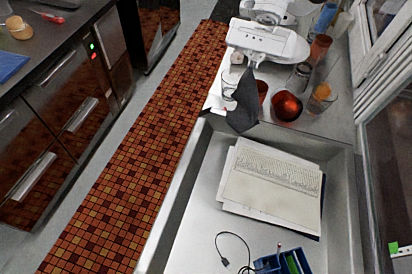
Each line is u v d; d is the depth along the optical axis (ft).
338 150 2.558
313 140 2.549
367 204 2.344
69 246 4.287
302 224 2.290
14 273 4.033
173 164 5.352
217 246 2.185
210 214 2.349
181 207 2.303
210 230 2.262
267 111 3.036
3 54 3.227
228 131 2.865
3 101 2.891
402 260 1.800
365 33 3.362
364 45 3.262
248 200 2.396
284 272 1.997
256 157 2.688
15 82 2.984
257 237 2.251
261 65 3.552
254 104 2.452
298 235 2.284
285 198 2.432
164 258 2.059
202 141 2.701
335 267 2.037
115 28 4.734
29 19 3.754
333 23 4.269
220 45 7.989
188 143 2.591
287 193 2.464
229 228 2.283
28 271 4.057
